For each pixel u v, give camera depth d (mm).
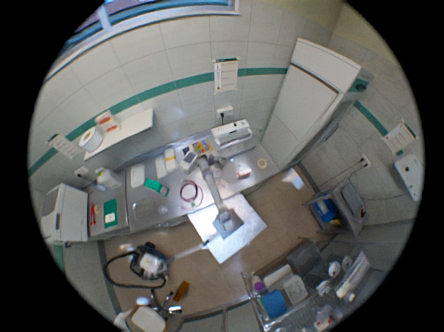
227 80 859
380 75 429
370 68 483
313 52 592
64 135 455
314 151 1622
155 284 1071
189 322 704
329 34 611
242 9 408
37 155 327
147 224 829
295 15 462
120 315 387
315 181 1771
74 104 391
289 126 1247
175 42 479
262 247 1435
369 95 615
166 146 1156
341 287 350
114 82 480
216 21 447
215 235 743
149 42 412
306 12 433
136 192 967
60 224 421
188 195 981
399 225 429
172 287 1083
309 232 1494
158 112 834
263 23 511
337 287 369
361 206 920
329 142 1310
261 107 1311
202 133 1245
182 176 1070
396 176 526
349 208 945
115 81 479
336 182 1351
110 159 915
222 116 1113
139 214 864
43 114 251
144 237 1435
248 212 1022
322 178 1603
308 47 601
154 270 325
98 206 847
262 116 1469
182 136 1185
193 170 1103
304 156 1822
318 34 616
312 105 858
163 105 807
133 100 647
